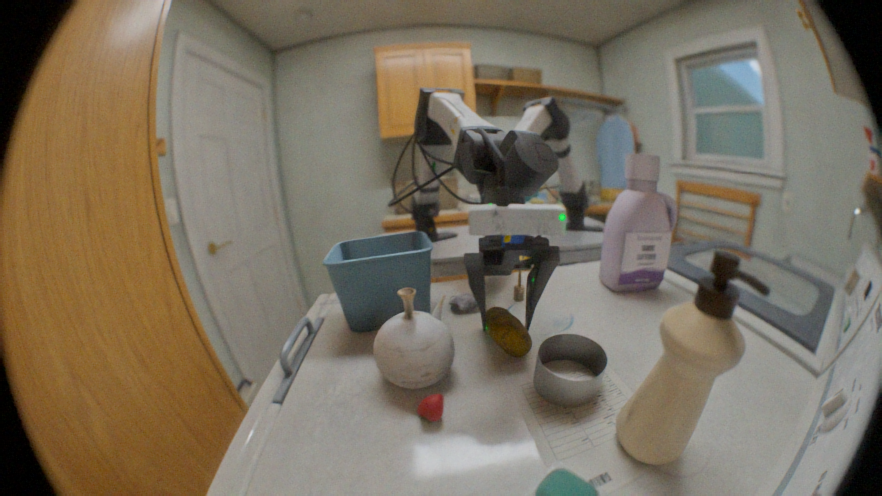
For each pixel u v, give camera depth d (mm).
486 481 154
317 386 261
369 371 289
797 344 141
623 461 141
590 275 496
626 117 1684
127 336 146
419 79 1437
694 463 110
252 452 163
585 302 398
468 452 182
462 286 504
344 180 1899
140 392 143
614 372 241
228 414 294
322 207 1942
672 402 117
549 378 216
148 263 195
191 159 823
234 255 1205
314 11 1084
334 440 193
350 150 1828
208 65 780
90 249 102
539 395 233
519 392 242
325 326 389
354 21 1332
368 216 2020
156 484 102
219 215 1079
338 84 1632
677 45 920
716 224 1047
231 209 1190
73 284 76
